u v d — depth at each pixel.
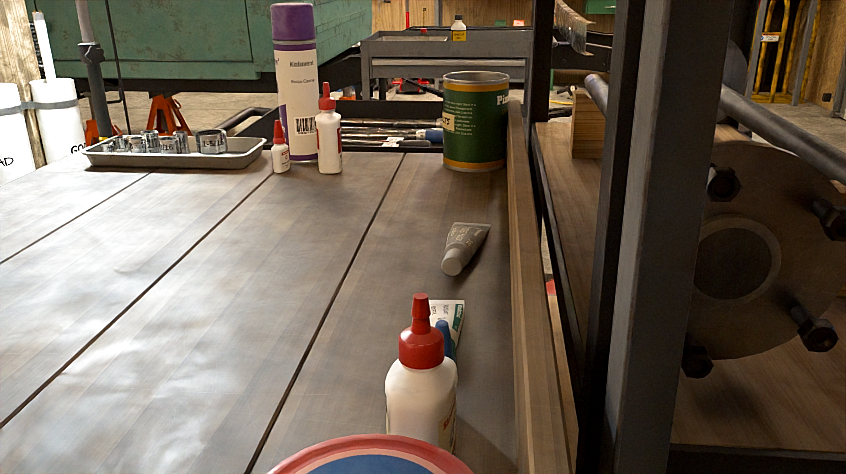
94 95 1.674
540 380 0.372
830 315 0.624
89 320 0.627
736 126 1.315
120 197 0.953
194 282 0.698
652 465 0.400
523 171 0.738
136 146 1.092
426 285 0.687
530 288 0.476
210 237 0.812
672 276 0.357
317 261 0.744
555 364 0.387
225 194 0.962
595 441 0.455
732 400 0.505
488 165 1.051
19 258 0.760
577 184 0.991
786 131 0.813
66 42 3.272
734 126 1.326
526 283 0.483
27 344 0.588
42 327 0.616
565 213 0.878
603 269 0.411
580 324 0.611
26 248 0.790
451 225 0.842
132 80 3.840
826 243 0.492
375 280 0.699
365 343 0.584
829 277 0.501
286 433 0.474
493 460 0.447
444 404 0.375
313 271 0.721
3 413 0.499
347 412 0.495
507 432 0.473
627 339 0.334
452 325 0.575
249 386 0.527
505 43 2.931
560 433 0.330
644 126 0.307
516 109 1.043
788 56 6.198
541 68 1.342
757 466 0.454
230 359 0.563
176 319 0.627
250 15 3.128
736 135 1.252
